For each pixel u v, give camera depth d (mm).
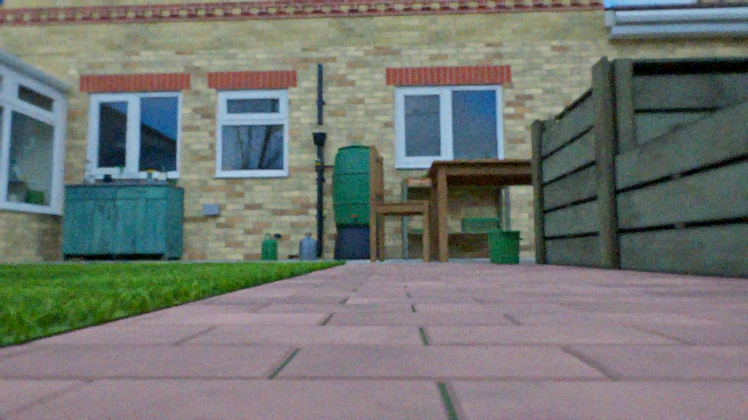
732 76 1960
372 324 492
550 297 763
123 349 373
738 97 1951
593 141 2105
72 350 371
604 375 283
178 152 5912
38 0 6110
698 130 1384
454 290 919
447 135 5776
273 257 5065
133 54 5995
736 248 1236
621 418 211
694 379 277
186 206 5800
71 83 5996
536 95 5735
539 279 1258
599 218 1987
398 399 239
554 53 5769
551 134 2658
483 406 228
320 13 5923
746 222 1243
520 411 221
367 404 232
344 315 564
